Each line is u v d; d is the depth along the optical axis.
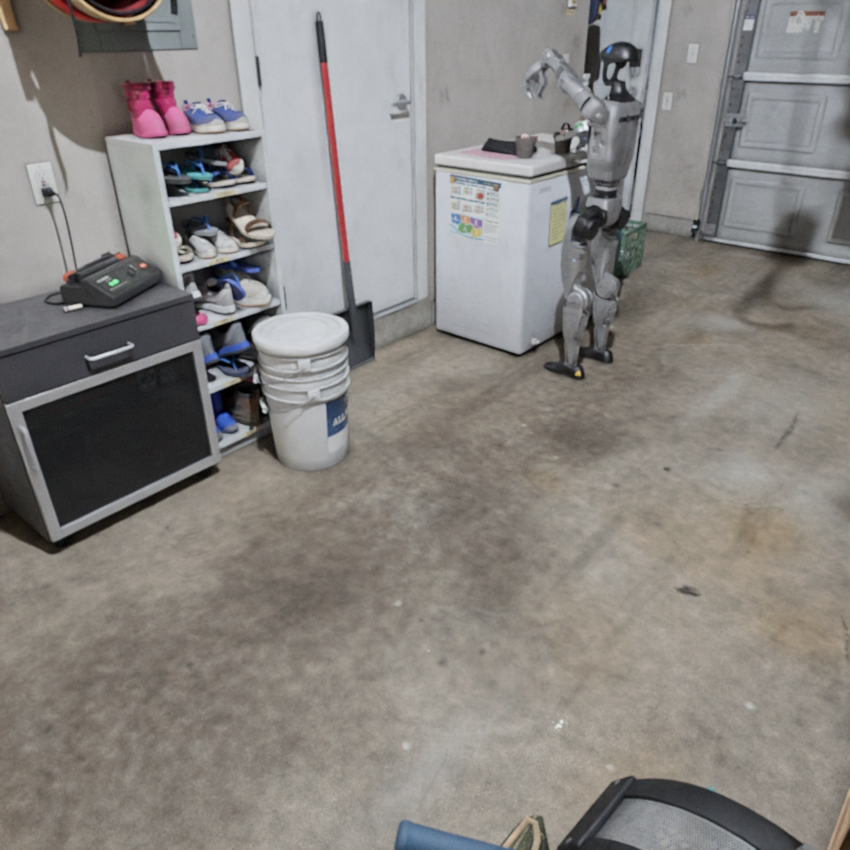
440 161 3.206
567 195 3.204
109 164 2.234
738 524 2.233
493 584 2.002
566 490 2.402
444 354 3.399
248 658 1.775
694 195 5.105
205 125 2.193
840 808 1.425
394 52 2.975
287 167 2.749
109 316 2.001
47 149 2.086
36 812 1.431
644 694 1.671
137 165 2.113
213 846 1.369
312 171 2.847
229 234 2.456
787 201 4.716
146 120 2.099
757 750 1.540
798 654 1.773
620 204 2.889
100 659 1.776
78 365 1.968
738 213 4.946
